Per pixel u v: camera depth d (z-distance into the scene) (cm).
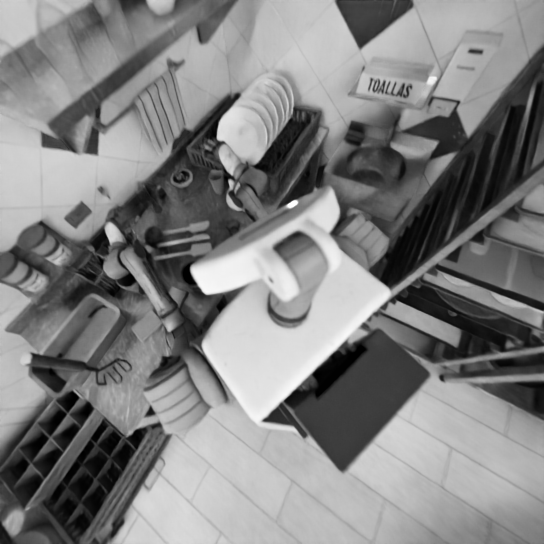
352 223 51.2
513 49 81.5
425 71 90.4
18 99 61.2
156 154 123.1
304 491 133.8
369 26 95.5
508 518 119.8
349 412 37.4
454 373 137.2
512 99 84.6
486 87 91.7
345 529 125.3
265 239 26.4
